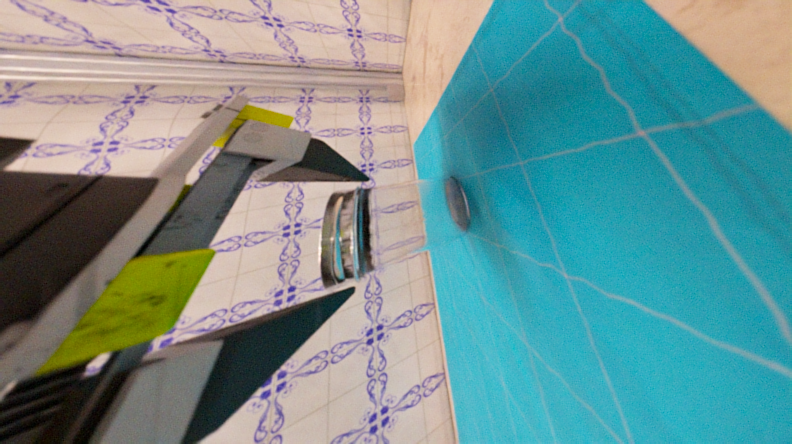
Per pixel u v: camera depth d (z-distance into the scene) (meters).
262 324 0.073
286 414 0.223
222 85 0.352
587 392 0.068
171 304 0.053
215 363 0.062
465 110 0.146
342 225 0.113
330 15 0.304
